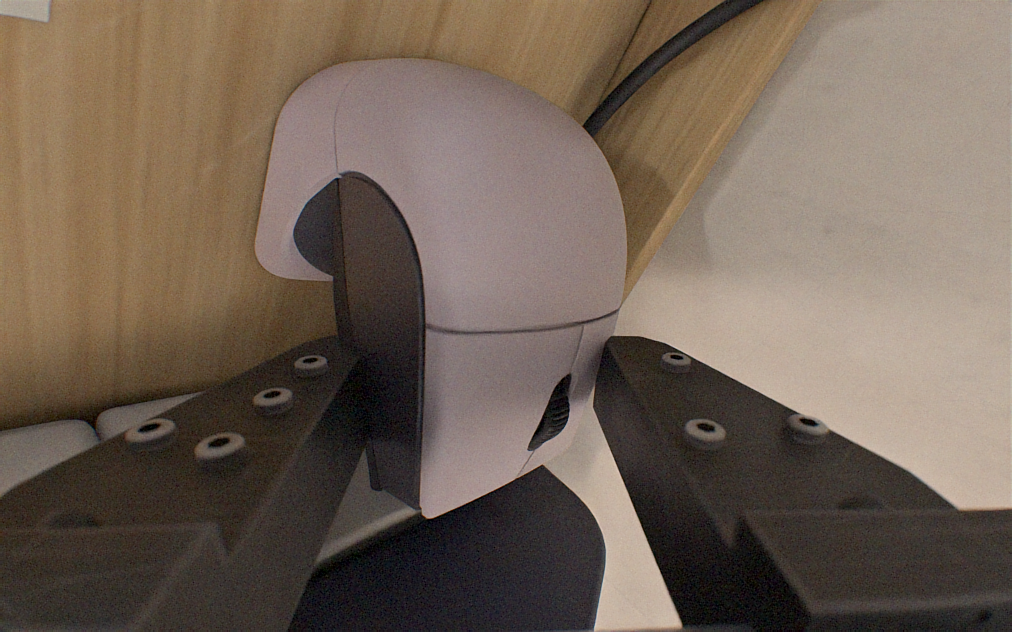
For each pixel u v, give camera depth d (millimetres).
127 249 107
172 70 92
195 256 118
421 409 96
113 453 70
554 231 92
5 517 57
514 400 98
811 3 137
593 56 162
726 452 74
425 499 102
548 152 93
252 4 94
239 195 116
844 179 160
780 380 180
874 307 159
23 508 59
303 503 73
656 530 80
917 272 151
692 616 66
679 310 201
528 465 122
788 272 174
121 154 95
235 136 107
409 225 86
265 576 61
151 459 69
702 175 164
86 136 90
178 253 115
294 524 70
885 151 152
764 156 174
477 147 84
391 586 106
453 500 106
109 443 72
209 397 87
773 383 181
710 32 144
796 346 175
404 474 105
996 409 143
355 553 119
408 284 89
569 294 97
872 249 157
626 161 174
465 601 109
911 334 153
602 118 165
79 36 81
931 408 152
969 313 144
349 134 95
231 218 118
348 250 100
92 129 90
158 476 65
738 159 180
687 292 198
